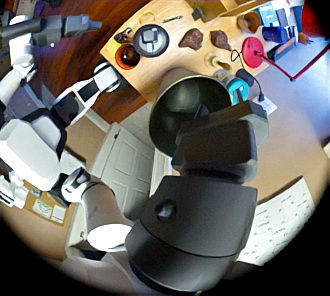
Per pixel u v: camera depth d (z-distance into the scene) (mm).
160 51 234
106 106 1540
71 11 579
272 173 117
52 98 1532
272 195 77
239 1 141
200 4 179
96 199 105
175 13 266
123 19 774
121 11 707
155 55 243
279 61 233
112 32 870
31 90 1392
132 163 1532
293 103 134
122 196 1040
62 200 171
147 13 261
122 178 1221
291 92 149
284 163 98
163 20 278
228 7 192
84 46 952
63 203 169
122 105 1501
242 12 97
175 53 376
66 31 137
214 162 57
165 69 424
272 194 79
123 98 1424
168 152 306
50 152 210
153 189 359
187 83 355
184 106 424
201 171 63
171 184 53
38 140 178
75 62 1086
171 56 386
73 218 431
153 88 486
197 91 354
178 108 440
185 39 296
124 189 1135
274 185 90
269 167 135
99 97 1444
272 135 177
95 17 719
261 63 292
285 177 74
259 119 55
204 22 264
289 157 92
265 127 54
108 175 1083
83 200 104
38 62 983
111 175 1117
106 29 840
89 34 856
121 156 1428
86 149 1218
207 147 78
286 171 81
